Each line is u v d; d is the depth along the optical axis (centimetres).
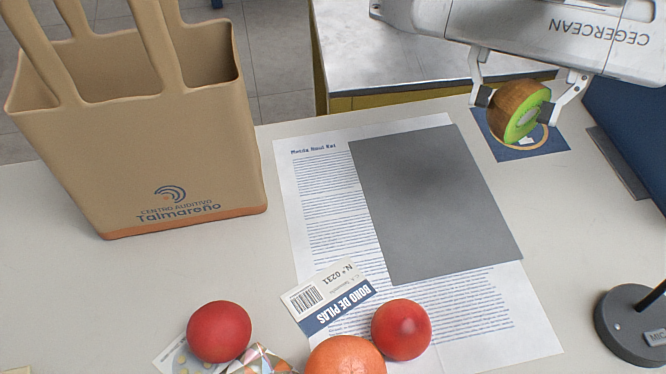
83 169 46.1
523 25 37.8
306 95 178.6
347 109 83.5
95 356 48.0
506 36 38.3
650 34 35.2
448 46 86.5
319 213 57.8
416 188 59.9
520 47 38.1
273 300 51.4
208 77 51.8
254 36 199.0
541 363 47.6
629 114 60.1
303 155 63.1
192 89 41.4
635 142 59.9
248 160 49.8
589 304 51.2
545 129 65.8
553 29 37.1
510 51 38.6
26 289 52.2
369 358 42.0
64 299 51.5
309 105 175.6
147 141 44.8
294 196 59.2
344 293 51.7
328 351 42.1
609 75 36.9
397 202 58.6
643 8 35.3
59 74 37.5
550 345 48.6
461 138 64.7
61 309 50.9
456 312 50.6
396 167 61.8
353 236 55.9
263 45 195.6
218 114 44.3
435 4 39.6
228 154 48.7
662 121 55.3
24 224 57.0
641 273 53.3
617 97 61.6
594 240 55.7
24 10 33.1
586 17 36.3
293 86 181.4
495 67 83.2
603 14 36.1
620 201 58.9
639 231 56.4
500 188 60.0
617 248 55.1
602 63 36.4
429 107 68.3
